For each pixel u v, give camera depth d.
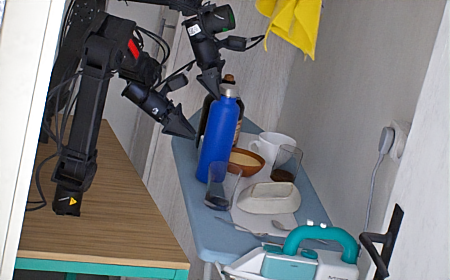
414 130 1.967
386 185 2.591
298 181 3.060
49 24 1.047
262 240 2.632
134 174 2.892
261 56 3.584
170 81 2.772
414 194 1.921
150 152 3.631
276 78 3.613
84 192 2.708
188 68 2.786
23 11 1.040
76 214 2.567
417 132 1.953
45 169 2.785
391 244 1.969
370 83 2.833
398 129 2.458
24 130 1.075
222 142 2.851
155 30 4.006
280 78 3.615
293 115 3.500
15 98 1.064
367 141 2.776
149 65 2.730
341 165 2.943
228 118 2.835
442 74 1.892
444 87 1.876
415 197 1.914
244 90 3.610
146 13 4.009
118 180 2.829
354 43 3.022
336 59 3.158
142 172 3.682
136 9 4.000
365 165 2.758
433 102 1.909
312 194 2.991
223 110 2.828
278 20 2.513
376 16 2.882
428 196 1.864
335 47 3.189
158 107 2.783
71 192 2.542
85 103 2.513
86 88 2.505
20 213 1.099
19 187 1.091
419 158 1.926
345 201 2.858
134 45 2.621
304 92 3.423
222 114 2.830
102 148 3.013
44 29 1.048
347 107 2.982
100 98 2.510
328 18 3.312
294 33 2.590
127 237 2.527
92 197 2.692
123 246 2.479
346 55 3.073
